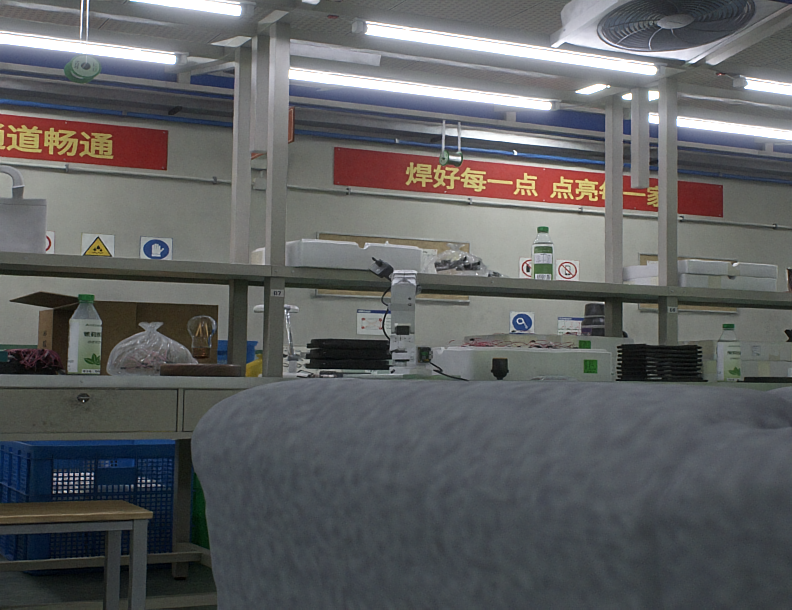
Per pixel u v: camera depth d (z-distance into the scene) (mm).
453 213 8659
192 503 4011
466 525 539
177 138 7827
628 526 466
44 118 7470
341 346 3021
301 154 8188
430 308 8535
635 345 3242
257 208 8031
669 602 453
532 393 568
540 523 503
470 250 8679
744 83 3674
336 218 8269
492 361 2820
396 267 3247
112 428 2327
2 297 7305
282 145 3156
